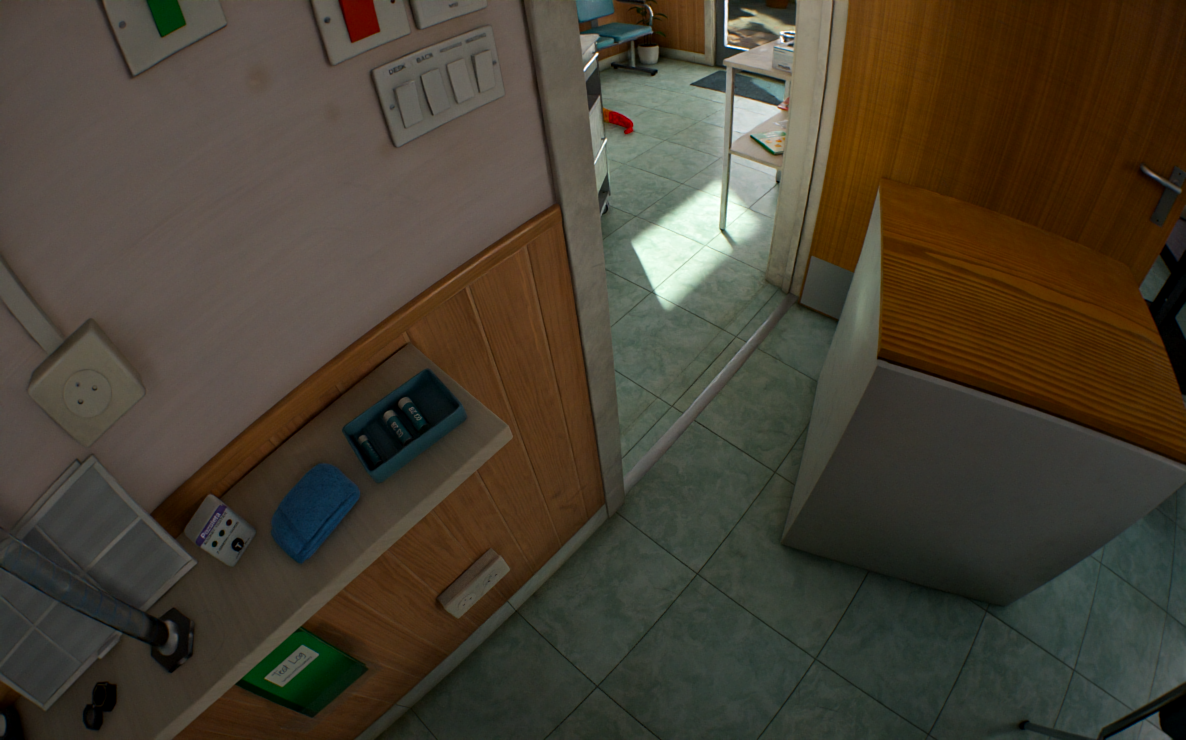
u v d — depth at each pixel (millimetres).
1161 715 368
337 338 528
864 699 989
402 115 441
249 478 488
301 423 530
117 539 360
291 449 509
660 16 3858
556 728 1068
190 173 328
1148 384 573
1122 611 878
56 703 299
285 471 490
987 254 843
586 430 1060
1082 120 765
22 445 281
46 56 185
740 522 1369
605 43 3227
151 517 386
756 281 2002
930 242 881
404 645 940
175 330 378
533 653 1201
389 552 764
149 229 321
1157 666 710
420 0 387
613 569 1331
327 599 412
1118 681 752
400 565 802
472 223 594
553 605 1283
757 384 1671
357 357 547
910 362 714
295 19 324
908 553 1062
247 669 365
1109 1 521
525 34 500
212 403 439
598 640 1207
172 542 401
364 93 411
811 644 1113
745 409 1613
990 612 1038
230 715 623
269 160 378
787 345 1765
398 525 442
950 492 842
